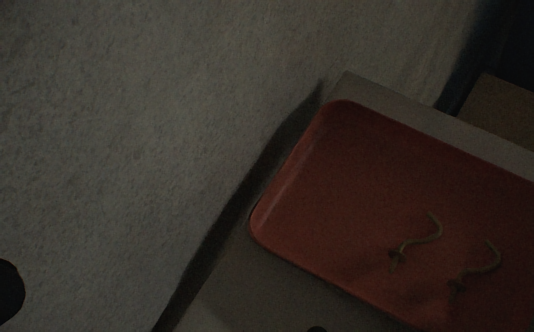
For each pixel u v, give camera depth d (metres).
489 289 0.503
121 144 0.363
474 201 0.532
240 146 0.506
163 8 0.341
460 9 1.008
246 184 0.552
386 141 0.558
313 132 0.557
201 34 0.385
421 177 0.543
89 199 0.359
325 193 0.542
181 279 0.521
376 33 0.685
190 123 0.421
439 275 0.509
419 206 0.533
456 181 0.540
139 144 0.379
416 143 0.550
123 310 0.455
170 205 0.447
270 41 0.471
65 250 0.361
